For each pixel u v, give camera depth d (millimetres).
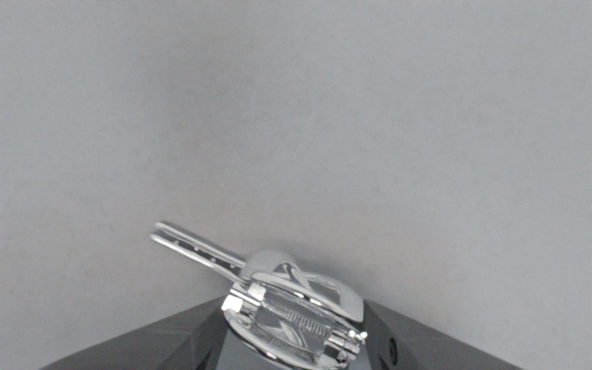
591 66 177
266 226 172
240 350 167
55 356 168
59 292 171
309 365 110
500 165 173
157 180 175
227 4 184
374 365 127
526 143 174
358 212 172
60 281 172
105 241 173
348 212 172
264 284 114
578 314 166
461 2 182
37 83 181
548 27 180
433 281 169
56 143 178
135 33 183
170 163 176
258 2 184
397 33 181
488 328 166
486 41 179
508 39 179
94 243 173
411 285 169
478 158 174
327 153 175
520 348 165
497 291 168
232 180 175
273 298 169
